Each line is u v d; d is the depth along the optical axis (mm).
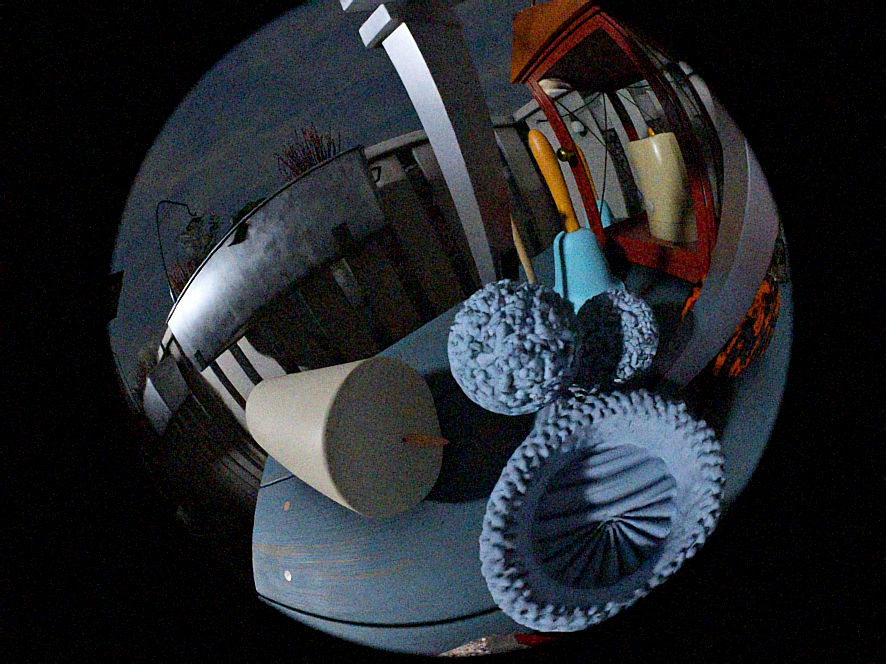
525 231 629
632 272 161
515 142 537
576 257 143
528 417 104
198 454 323
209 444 366
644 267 156
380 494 59
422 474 82
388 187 466
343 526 71
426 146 463
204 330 218
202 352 221
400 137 416
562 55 63
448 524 65
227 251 212
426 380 175
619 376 53
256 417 89
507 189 573
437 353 205
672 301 104
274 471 123
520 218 612
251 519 483
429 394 111
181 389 247
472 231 59
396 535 64
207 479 334
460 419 124
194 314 198
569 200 134
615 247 178
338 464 51
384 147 413
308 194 250
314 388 71
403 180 473
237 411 427
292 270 277
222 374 434
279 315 445
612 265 191
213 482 362
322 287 474
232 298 238
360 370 74
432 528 65
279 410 73
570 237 143
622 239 161
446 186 514
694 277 87
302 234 267
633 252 154
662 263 120
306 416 60
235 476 435
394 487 66
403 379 95
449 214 538
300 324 472
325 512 81
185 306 182
